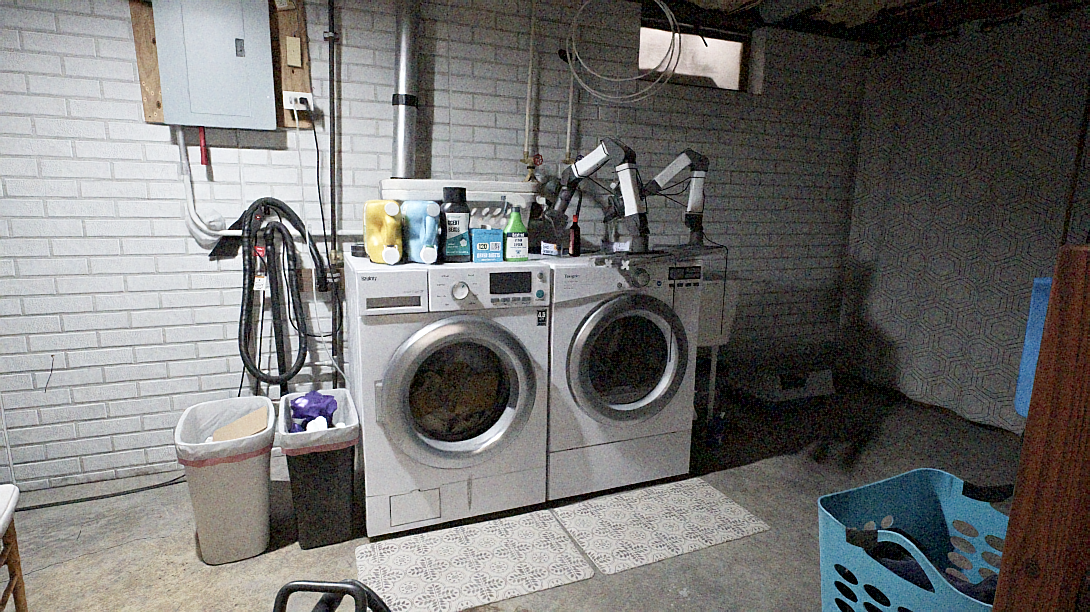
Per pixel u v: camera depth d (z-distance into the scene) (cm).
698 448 283.7
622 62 300.3
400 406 190.7
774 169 351.4
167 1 212.7
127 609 167.0
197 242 239.7
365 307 185.2
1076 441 50.3
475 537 204.1
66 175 219.1
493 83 275.7
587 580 183.4
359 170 259.8
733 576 186.7
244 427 198.0
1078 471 50.3
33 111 212.0
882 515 130.2
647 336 273.8
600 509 224.3
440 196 223.6
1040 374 52.5
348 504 198.8
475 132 276.5
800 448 287.5
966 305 316.9
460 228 207.5
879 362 362.3
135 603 169.5
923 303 333.8
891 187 347.8
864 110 360.6
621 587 180.3
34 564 186.7
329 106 245.1
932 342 330.6
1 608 140.5
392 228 194.4
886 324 356.8
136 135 225.3
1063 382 51.0
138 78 222.4
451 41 265.3
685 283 232.9
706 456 274.7
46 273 222.0
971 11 313.4
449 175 275.4
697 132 325.2
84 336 230.3
